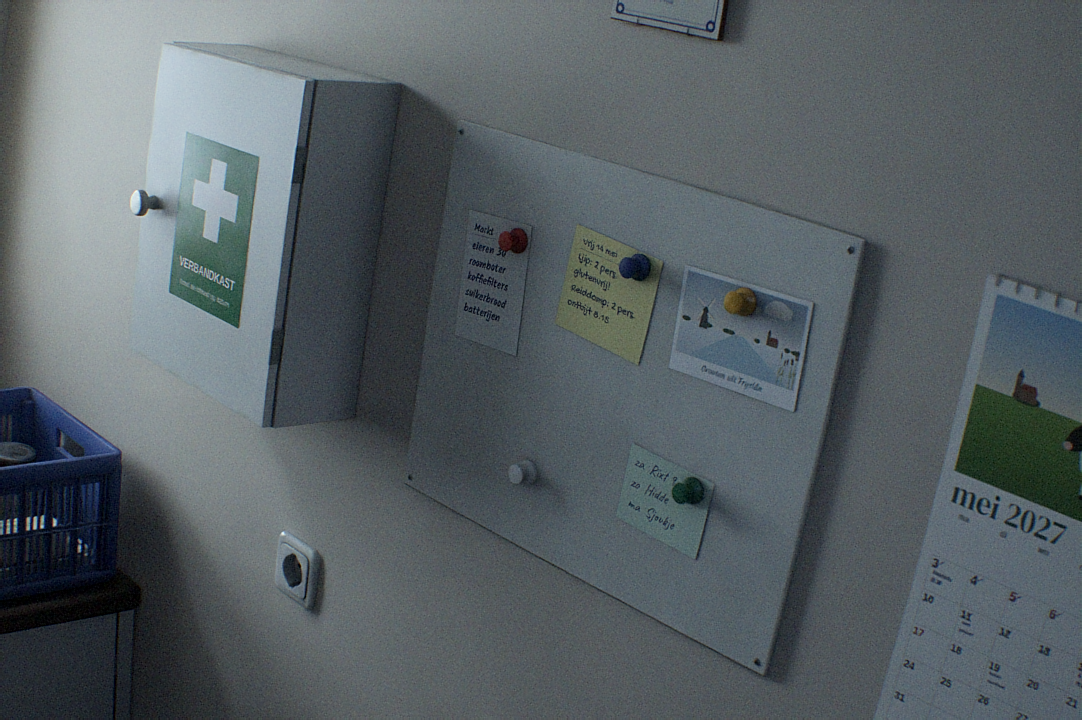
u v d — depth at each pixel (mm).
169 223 1690
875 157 1180
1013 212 1095
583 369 1415
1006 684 1119
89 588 2007
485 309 1501
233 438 1855
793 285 1238
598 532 1417
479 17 1488
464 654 1578
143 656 2078
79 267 2118
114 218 2033
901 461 1184
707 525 1323
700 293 1308
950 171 1131
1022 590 1105
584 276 1403
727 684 1328
